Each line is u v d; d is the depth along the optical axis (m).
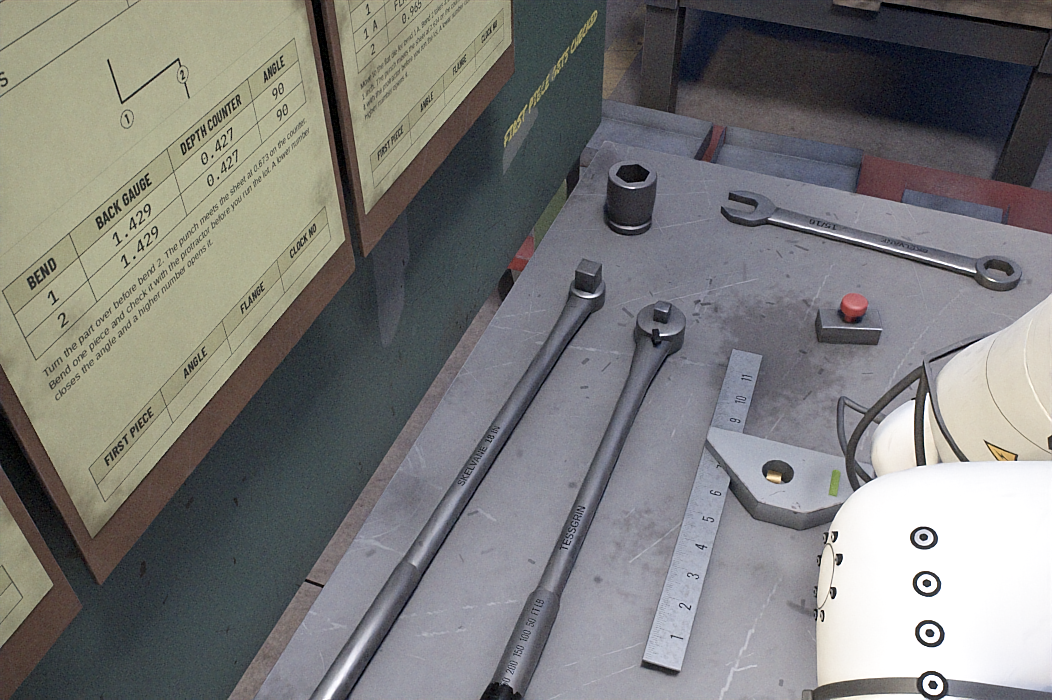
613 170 0.988
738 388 0.847
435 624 0.708
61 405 0.396
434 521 0.748
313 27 0.492
